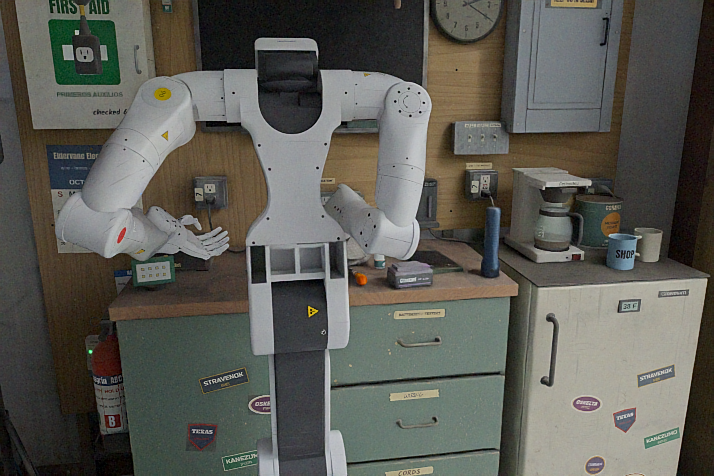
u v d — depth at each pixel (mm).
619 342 1673
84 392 2018
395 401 1630
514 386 1771
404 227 1065
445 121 1987
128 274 1939
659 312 1670
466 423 1688
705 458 2022
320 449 1281
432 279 1576
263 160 1084
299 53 1131
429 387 1637
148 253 1208
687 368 1738
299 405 1225
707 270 1976
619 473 1797
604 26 1875
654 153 2202
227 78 1059
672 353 1714
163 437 1540
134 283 1523
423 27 1882
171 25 1769
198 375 1512
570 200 2142
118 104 1687
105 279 1931
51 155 1805
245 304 1473
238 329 1498
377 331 1565
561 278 1639
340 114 1100
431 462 1702
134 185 939
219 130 1854
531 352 1642
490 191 2011
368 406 1620
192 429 1547
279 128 1089
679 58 2124
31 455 2105
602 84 1924
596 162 2120
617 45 1899
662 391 1744
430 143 1998
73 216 898
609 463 1780
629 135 2167
